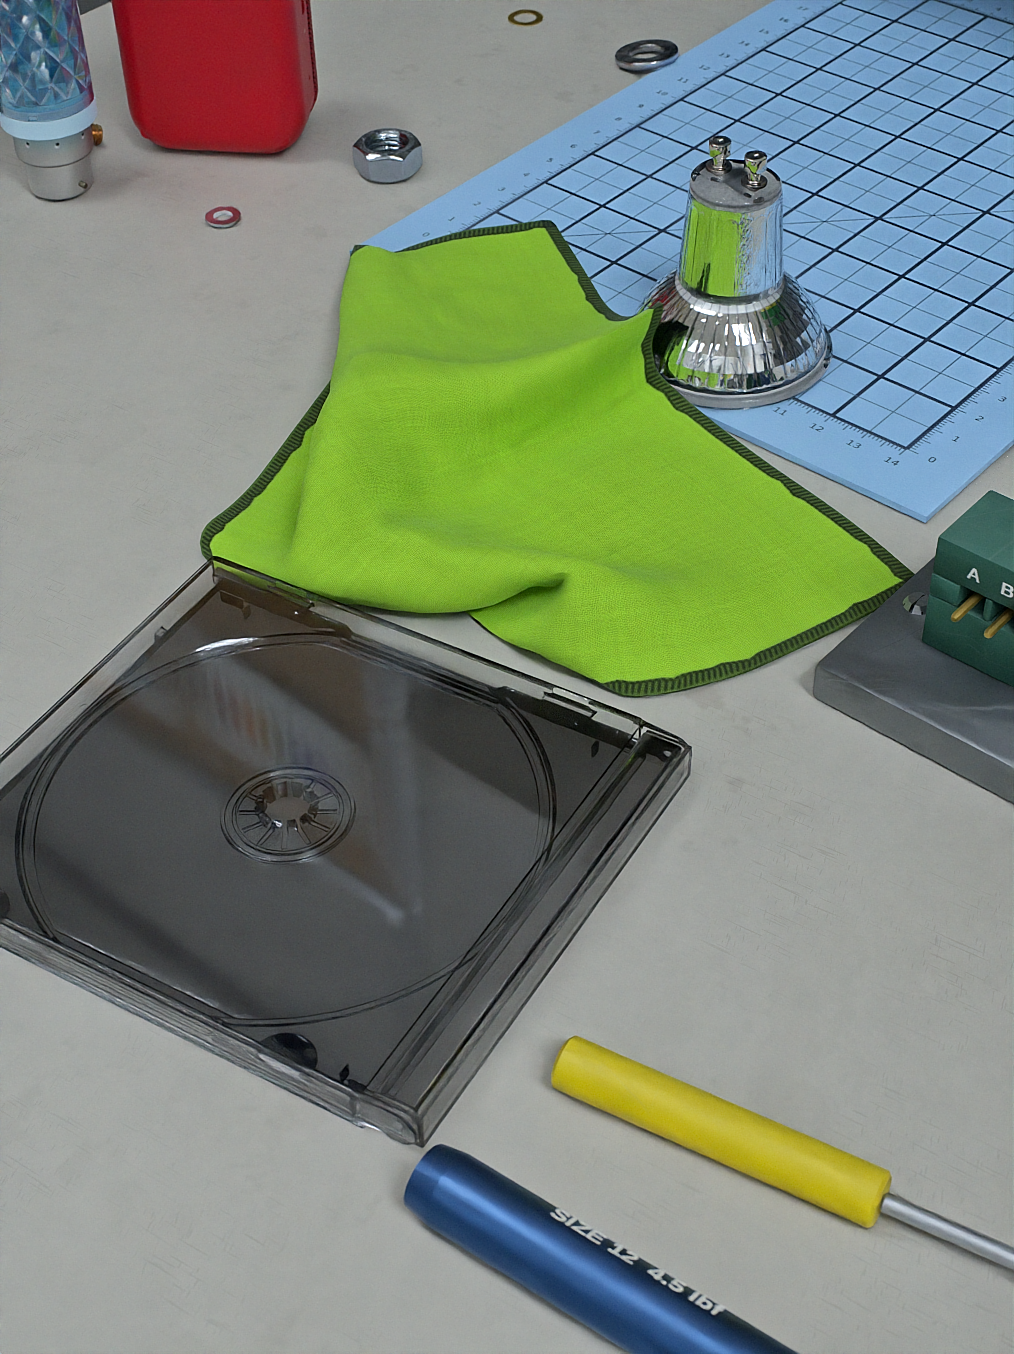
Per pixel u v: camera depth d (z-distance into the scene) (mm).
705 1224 392
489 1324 378
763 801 474
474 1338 376
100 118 732
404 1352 374
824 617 519
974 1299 379
